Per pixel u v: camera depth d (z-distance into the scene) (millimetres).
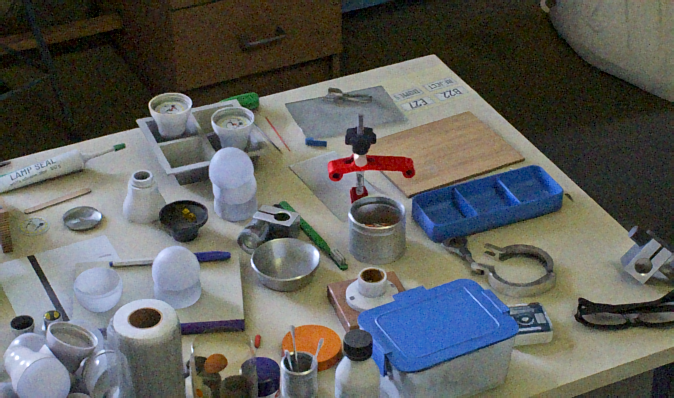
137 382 1573
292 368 1723
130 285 1900
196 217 1996
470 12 4103
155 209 2023
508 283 1894
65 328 1762
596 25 3740
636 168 3499
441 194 2039
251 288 1912
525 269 1943
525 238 1996
